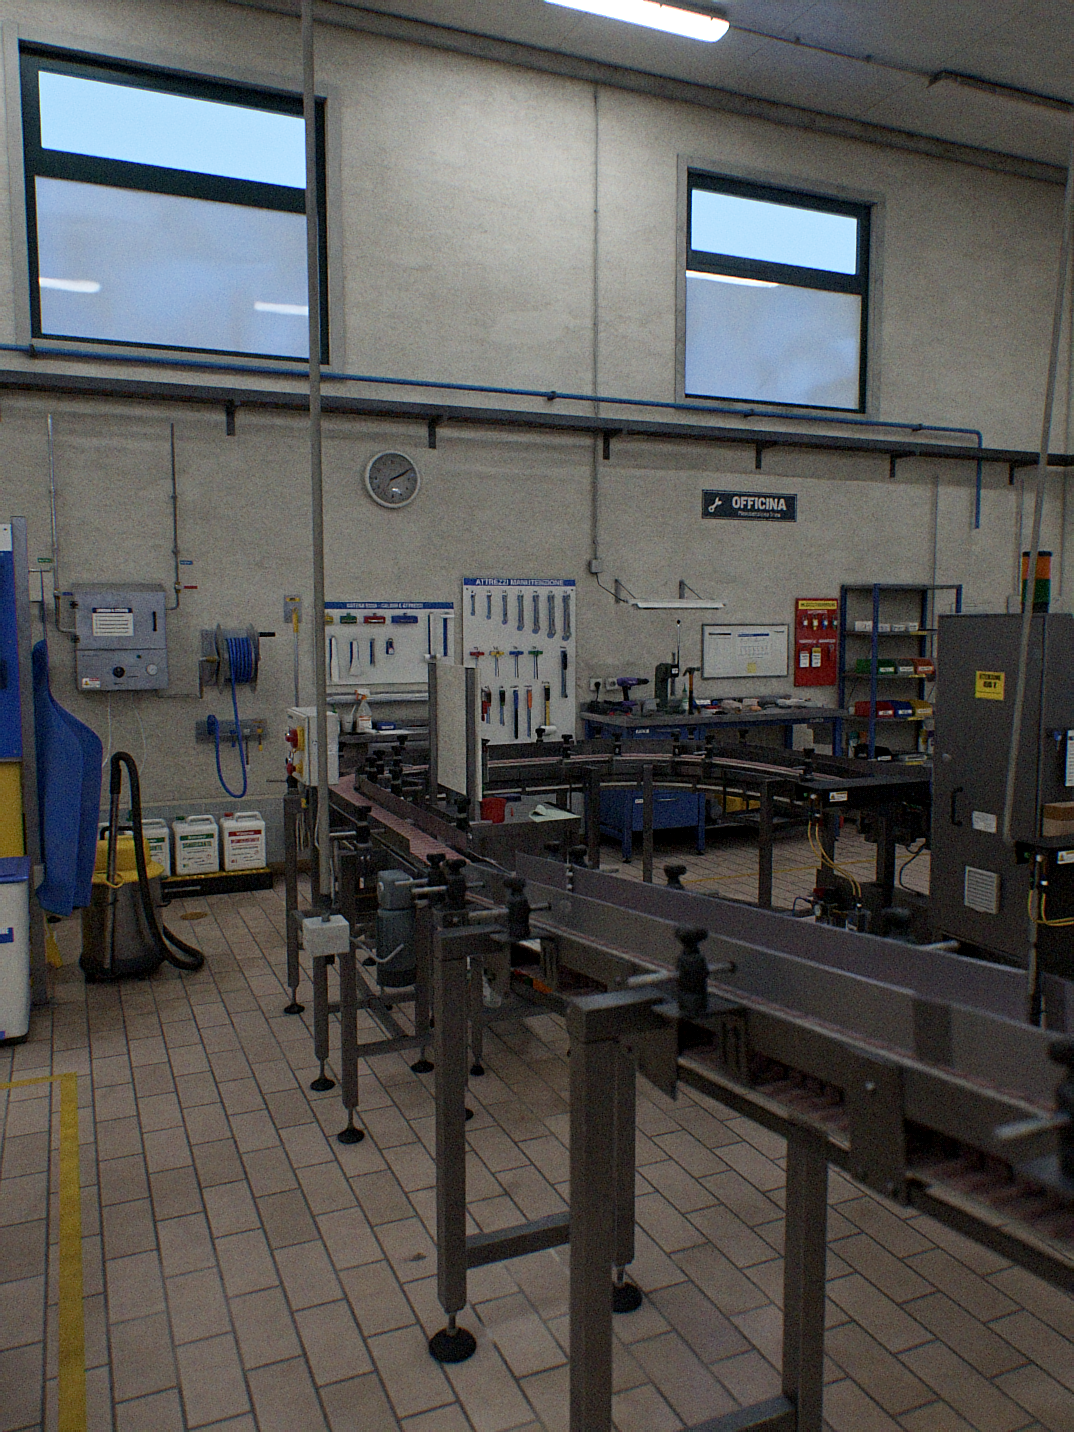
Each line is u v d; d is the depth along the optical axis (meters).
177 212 6.012
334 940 2.678
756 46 6.597
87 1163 3.052
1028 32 6.444
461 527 6.747
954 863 3.144
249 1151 3.118
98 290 5.885
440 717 3.896
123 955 4.533
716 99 7.136
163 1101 3.440
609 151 6.936
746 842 7.329
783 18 6.287
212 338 6.141
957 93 6.967
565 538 7.039
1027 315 8.471
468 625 6.796
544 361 6.877
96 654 5.773
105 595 5.758
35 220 5.718
